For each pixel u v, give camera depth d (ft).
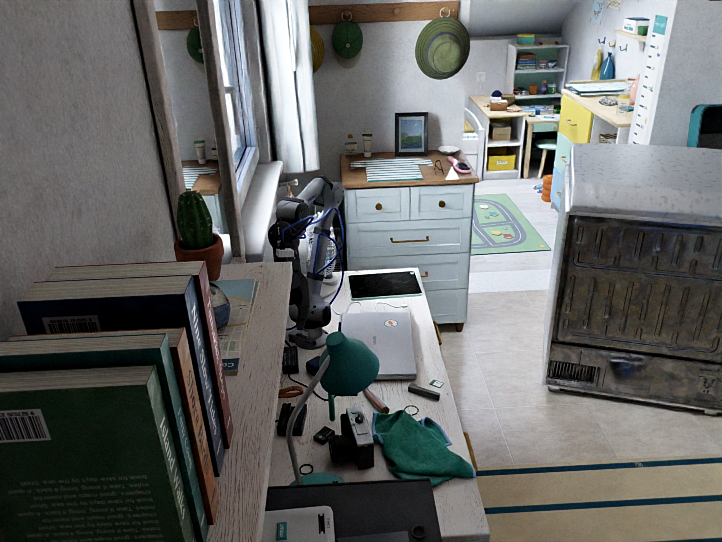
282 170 8.368
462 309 10.098
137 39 2.902
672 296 7.780
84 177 2.230
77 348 1.351
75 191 2.149
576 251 7.904
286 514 3.057
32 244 1.836
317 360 5.536
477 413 8.634
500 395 8.962
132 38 2.831
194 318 1.653
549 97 17.733
